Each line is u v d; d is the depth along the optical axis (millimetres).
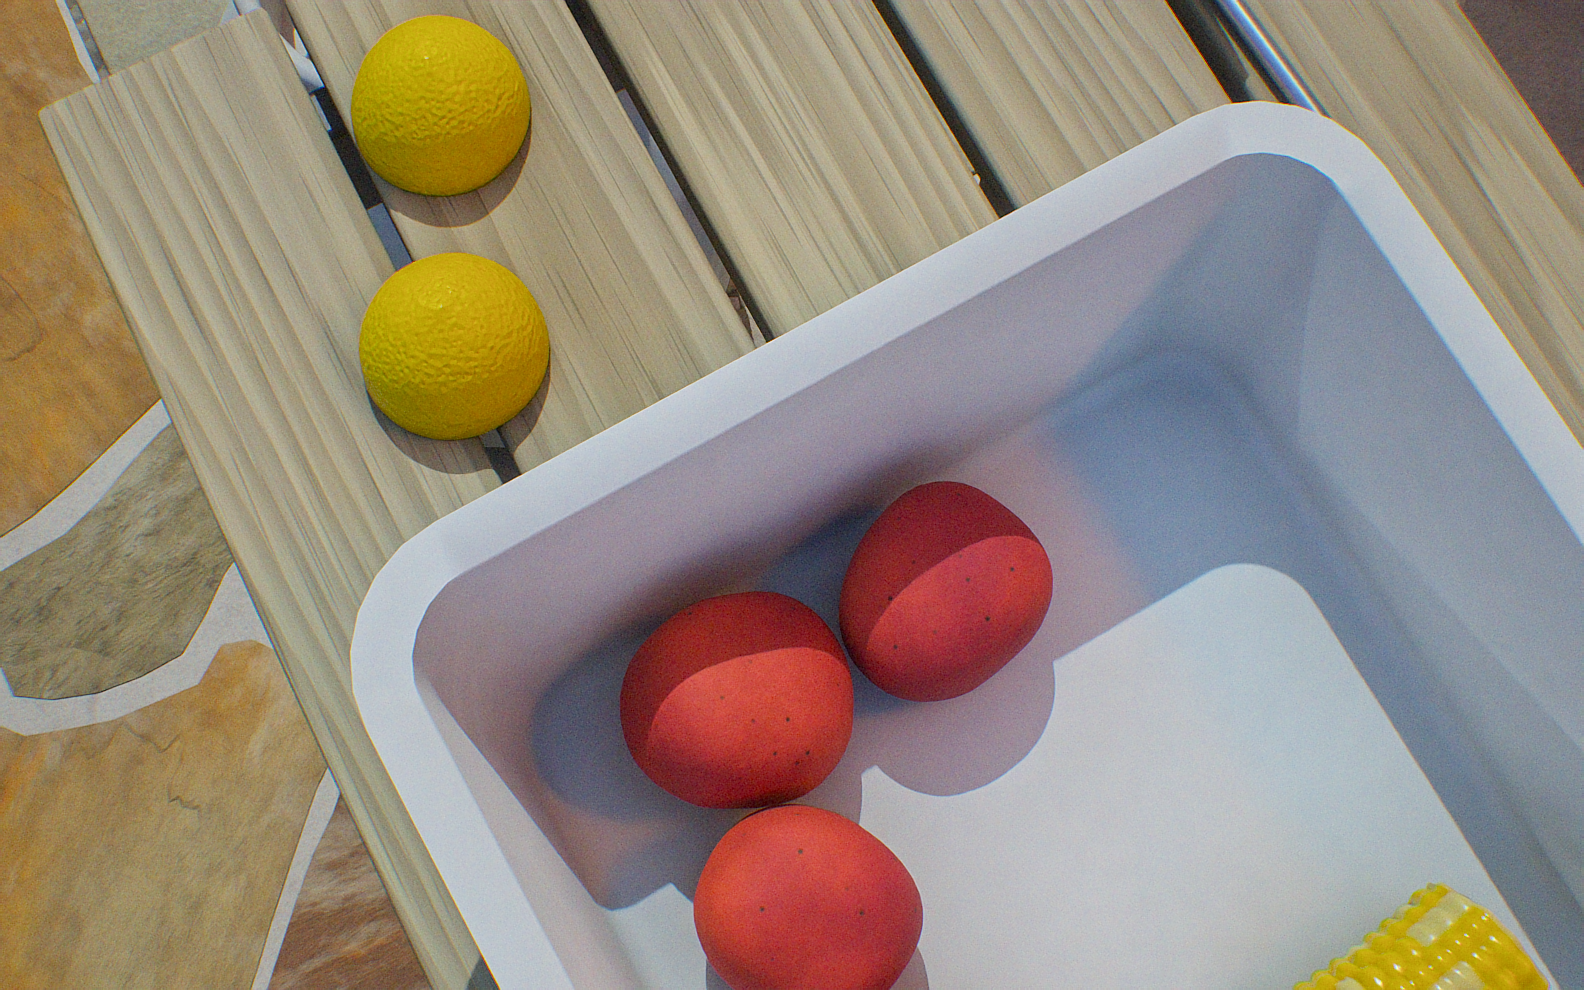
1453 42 648
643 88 639
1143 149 514
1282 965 559
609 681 580
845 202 628
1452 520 532
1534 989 517
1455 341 499
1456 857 568
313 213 625
